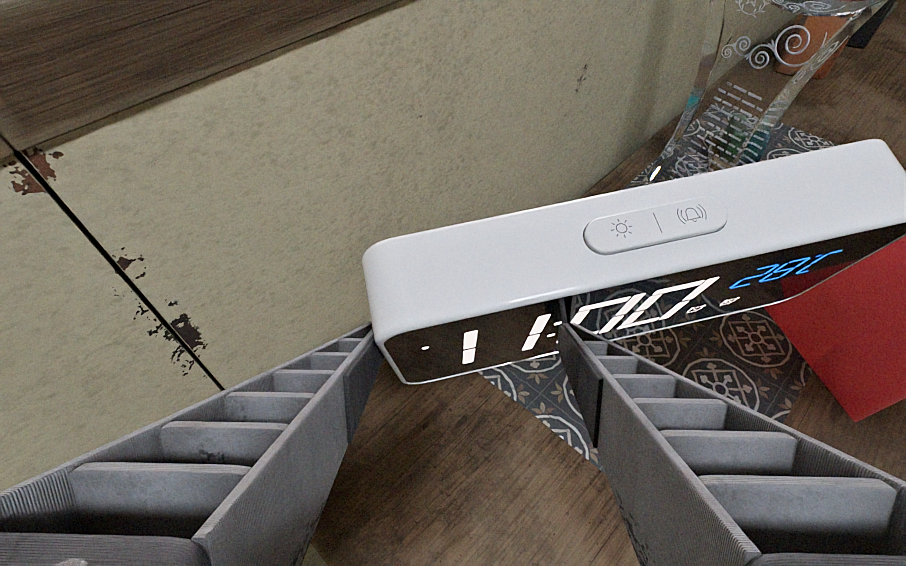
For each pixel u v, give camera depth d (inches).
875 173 5.55
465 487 14.30
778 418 15.51
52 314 8.50
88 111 7.13
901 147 24.66
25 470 9.81
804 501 2.58
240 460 3.28
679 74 25.26
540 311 5.49
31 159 7.07
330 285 13.71
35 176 7.72
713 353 17.07
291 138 10.11
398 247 5.33
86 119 7.16
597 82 18.93
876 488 2.55
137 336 10.01
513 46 13.86
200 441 3.25
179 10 7.27
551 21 14.54
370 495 14.19
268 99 9.26
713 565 2.29
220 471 2.68
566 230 5.36
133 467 2.71
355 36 9.90
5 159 6.85
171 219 9.15
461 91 13.27
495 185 17.49
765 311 18.20
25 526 2.52
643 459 3.24
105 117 7.34
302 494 3.31
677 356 17.01
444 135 13.78
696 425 3.69
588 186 24.48
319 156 10.91
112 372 10.04
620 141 24.31
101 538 2.11
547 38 14.86
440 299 5.08
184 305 10.44
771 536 2.65
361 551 13.26
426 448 15.06
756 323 17.85
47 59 6.47
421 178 14.08
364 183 12.46
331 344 5.22
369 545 13.35
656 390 4.21
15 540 2.10
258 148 9.68
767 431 3.17
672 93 26.09
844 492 2.56
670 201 5.47
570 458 14.81
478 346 6.32
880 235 5.70
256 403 3.77
